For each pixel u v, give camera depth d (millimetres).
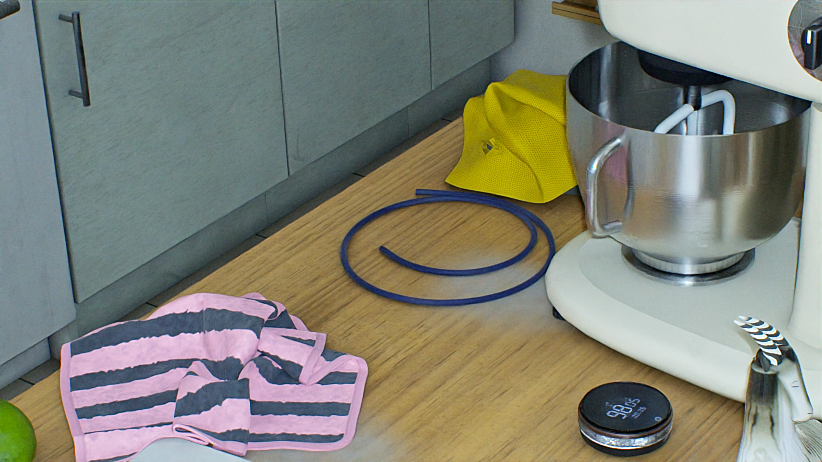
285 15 3447
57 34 3000
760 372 1271
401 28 3749
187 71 3271
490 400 1481
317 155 3633
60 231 3102
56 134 3055
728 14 1396
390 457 1420
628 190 1479
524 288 1623
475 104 1802
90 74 3082
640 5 1451
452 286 1636
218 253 3573
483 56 4015
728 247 1499
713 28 1410
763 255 1588
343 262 1670
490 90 1751
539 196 1744
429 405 1478
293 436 1443
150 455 1403
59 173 3086
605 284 1557
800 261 1454
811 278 1446
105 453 1434
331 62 3594
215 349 1530
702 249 1497
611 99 1618
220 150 3397
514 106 1757
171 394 1498
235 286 1651
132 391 1506
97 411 1485
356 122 3708
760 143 1446
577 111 1498
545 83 1776
